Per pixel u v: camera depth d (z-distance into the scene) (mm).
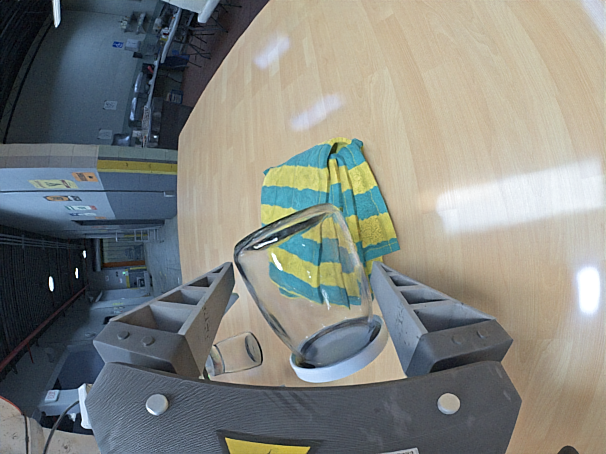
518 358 106
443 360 56
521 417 91
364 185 196
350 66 218
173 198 2818
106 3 2912
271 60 335
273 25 333
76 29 2767
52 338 3605
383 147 197
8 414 98
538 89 92
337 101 235
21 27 1454
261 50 361
